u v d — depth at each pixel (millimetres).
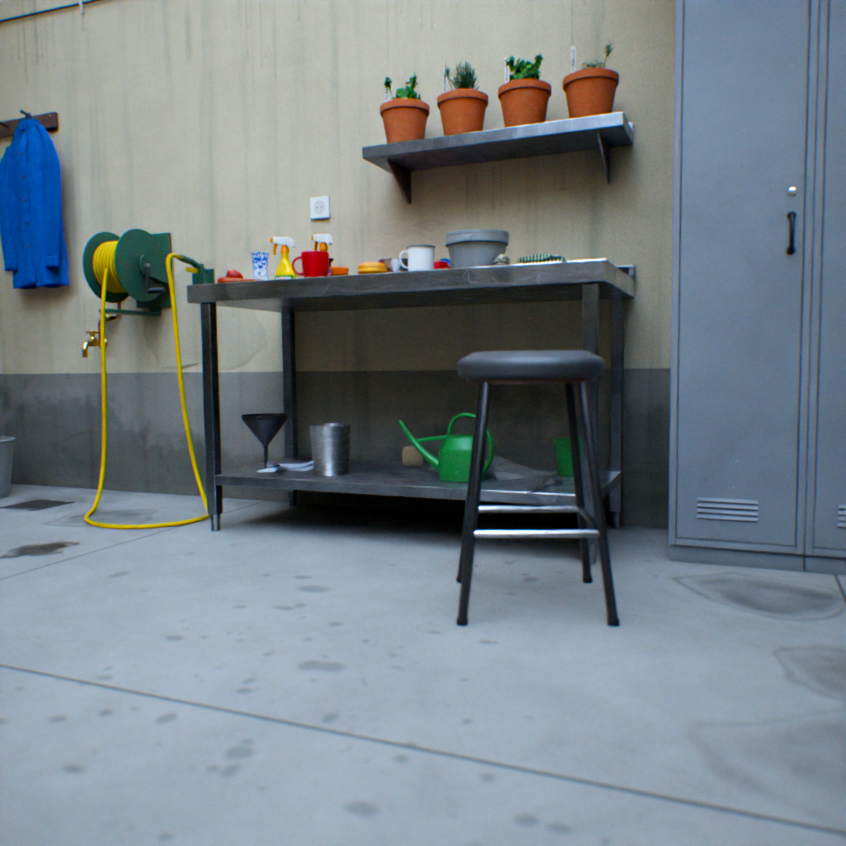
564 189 2672
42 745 1163
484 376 1681
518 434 2800
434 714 1251
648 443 2624
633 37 2547
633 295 2568
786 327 2025
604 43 2584
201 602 1861
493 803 996
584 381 1678
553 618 1714
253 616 1752
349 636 1615
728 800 996
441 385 2902
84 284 3555
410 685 1365
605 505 2697
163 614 1774
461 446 2394
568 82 2441
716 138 2056
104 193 3468
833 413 1998
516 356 1646
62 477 3698
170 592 1947
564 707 1271
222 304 2669
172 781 1058
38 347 3698
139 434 3492
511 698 1307
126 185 3416
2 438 3545
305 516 2908
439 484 2371
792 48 1971
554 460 2756
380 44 2896
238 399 3266
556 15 2638
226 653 1528
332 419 3096
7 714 1269
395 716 1245
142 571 2150
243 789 1036
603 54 2587
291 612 1777
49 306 3650
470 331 2845
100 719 1247
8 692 1356
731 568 2109
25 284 3564
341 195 3008
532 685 1359
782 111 1990
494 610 1774
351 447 3072
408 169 2852
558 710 1260
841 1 1921
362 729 1202
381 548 2387
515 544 2418
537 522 2748
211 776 1070
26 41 3579
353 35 2936
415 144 2612
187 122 3263
